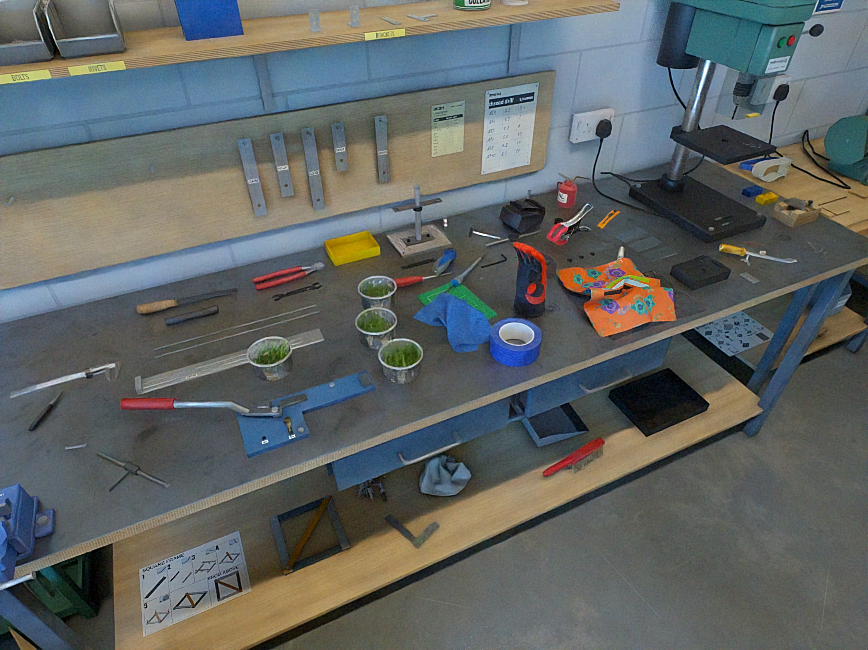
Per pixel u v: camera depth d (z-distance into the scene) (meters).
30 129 1.187
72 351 1.312
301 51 1.324
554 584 1.775
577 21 1.588
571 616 1.699
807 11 1.364
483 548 1.870
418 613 1.710
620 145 1.943
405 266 1.570
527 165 1.794
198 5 1.059
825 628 1.667
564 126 1.790
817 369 2.511
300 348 1.314
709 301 1.441
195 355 1.298
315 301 1.454
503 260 1.587
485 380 1.228
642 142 1.980
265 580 1.631
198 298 1.454
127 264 1.448
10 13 1.031
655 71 1.815
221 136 1.342
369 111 1.462
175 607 1.574
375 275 1.543
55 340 1.343
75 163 1.243
